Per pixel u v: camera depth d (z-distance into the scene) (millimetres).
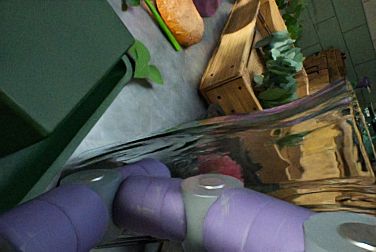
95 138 260
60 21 165
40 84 145
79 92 162
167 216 83
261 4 718
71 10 174
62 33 164
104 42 189
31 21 151
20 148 156
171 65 395
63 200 78
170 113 363
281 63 599
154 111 338
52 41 157
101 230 84
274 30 752
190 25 405
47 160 195
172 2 388
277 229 62
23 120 137
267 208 68
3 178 189
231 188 81
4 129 147
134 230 90
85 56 173
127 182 94
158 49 379
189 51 447
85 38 177
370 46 2893
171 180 92
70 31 169
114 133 279
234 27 546
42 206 73
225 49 486
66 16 170
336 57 2812
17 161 199
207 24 531
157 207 85
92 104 242
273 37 683
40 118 140
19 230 64
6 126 144
